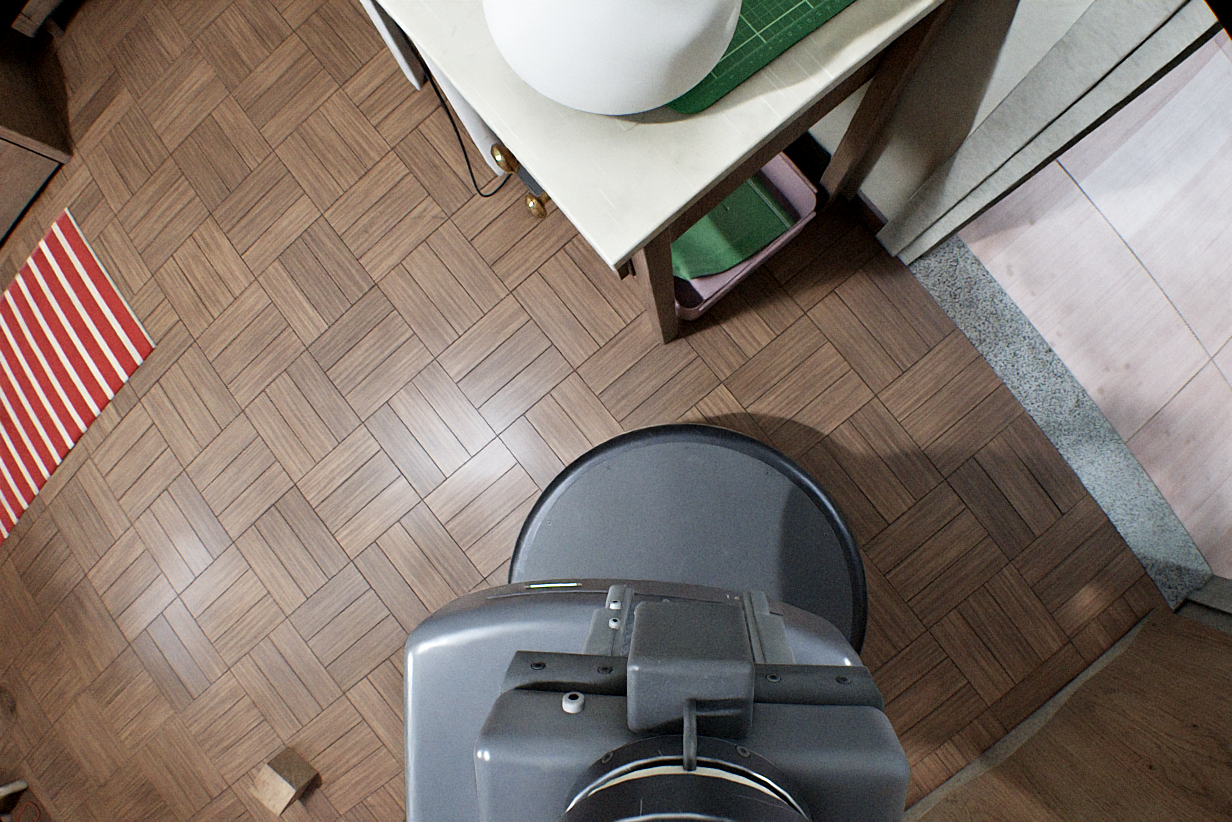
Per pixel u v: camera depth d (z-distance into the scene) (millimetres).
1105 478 1139
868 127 844
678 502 979
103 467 1384
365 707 1305
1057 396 1151
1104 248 1139
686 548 978
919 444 1181
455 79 508
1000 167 762
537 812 154
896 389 1187
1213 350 1112
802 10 472
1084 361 1145
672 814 116
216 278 1348
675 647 158
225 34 1354
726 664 151
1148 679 987
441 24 509
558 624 362
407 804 377
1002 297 1163
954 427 1174
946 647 1173
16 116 1247
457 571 1282
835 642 356
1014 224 1160
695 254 1187
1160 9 412
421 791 371
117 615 1379
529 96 500
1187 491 1118
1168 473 1124
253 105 1342
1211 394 1112
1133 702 973
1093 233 1142
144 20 1385
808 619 386
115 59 1394
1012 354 1161
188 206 1359
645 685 153
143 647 1371
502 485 1272
